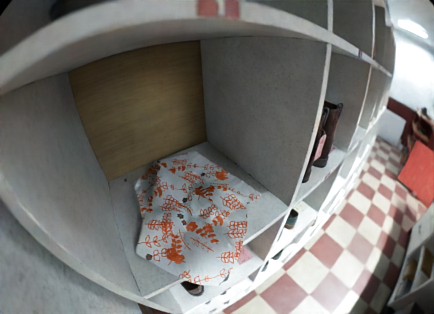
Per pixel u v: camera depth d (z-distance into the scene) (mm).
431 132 1368
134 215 360
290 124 285
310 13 154
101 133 375
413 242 876
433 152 1086
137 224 341
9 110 56
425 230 739
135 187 421
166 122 474
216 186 387
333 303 903
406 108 2108
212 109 485
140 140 454
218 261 281
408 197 1571
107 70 306
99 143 383
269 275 1113
